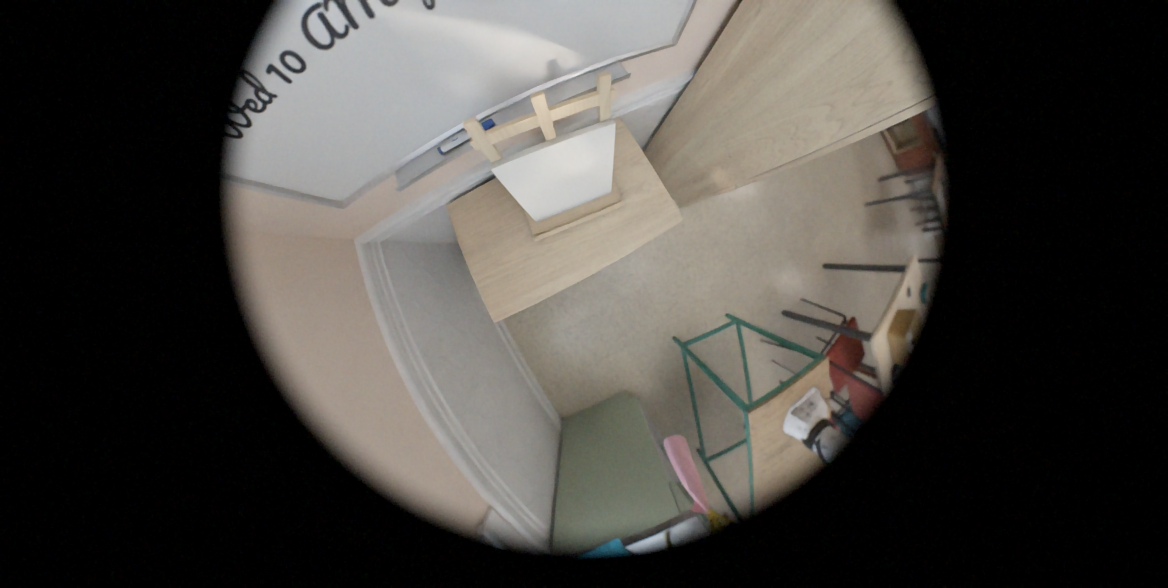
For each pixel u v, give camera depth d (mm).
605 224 648
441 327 738
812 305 1234
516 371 1031
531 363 1162
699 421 950
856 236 1367
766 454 423
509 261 616
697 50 597
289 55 121
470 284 1135
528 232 638
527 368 1138
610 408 1015
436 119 362
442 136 408
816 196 1455
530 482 528
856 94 269
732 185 792
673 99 893
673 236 1368
